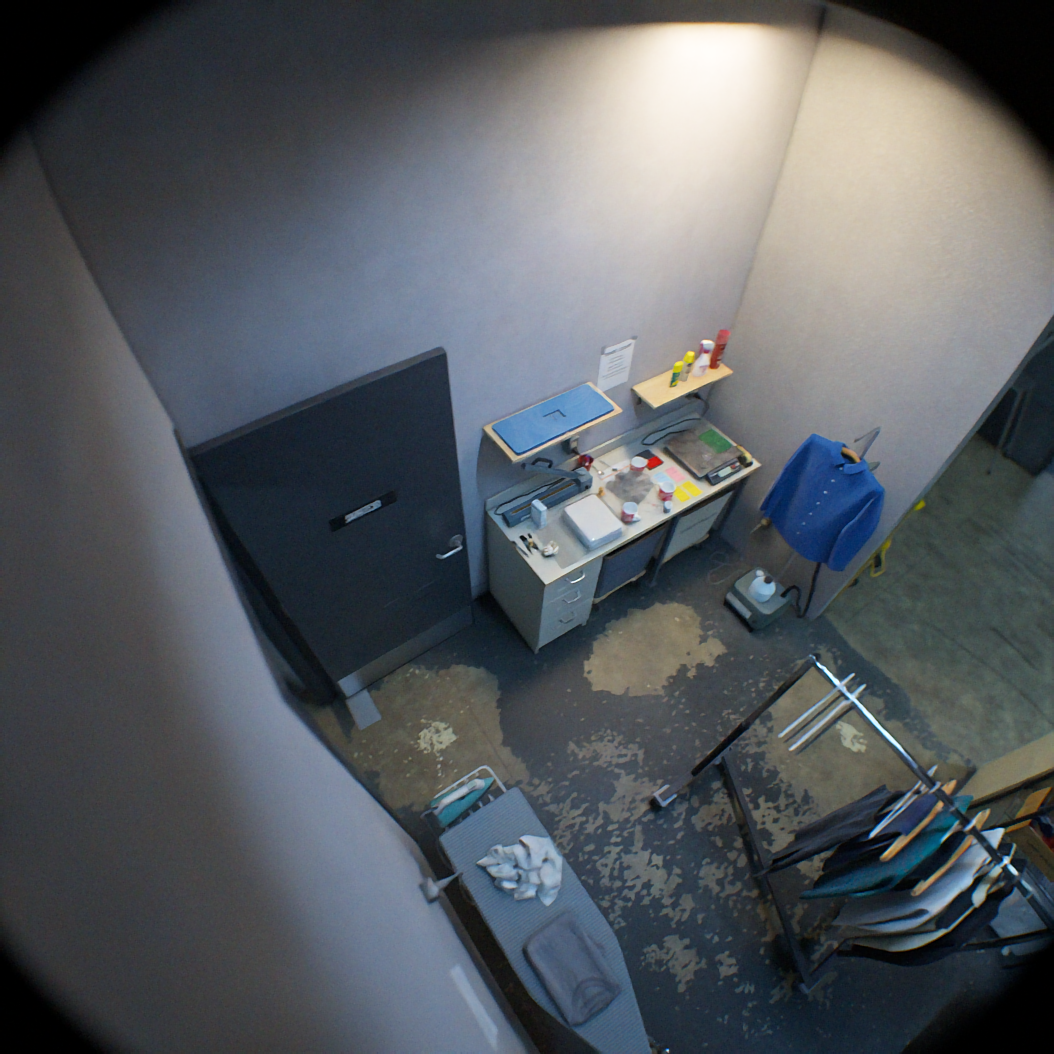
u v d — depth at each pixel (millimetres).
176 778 457
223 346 1755
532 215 2045
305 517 2226
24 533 394
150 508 891
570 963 1959
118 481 762
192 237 1476
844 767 3273
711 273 2850
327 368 2033
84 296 1142
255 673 1093
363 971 662
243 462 1881
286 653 2867
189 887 371
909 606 3932
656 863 2975
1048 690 3539
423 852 2992
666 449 3486
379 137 1562
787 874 2933
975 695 3531
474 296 2167
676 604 3918
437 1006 958
